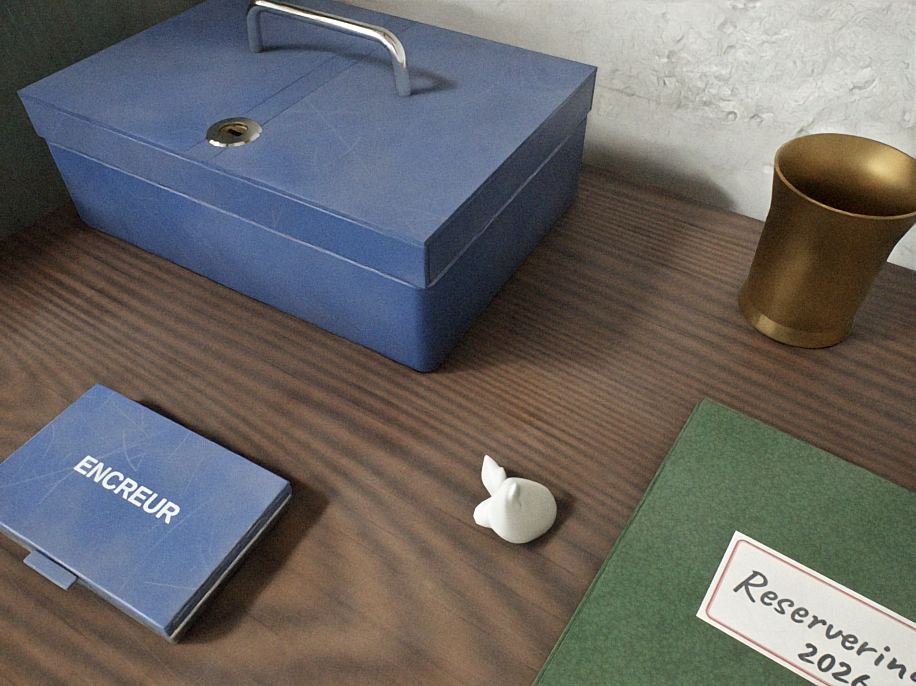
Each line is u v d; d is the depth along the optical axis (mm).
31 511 290
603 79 486
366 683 261
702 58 443
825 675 245
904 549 277
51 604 280
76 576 274
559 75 401
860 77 404
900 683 243
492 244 367
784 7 402
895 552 276
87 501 293
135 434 316
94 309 393
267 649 269
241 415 344
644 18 448
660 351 375
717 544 278
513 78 398
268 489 298
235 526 286
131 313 391
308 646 270
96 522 287
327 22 377
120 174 385
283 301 383
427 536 301
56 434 316
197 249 393
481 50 422
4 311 392
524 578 289
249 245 366
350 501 313
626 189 474
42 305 395
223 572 280
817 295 353
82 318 389
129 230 418
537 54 419
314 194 322
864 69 400
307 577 289
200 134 356
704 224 449
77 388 355
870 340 381
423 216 311
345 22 373
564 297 403
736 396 354
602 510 310
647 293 405
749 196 481
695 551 276
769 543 279
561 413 346
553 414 346
